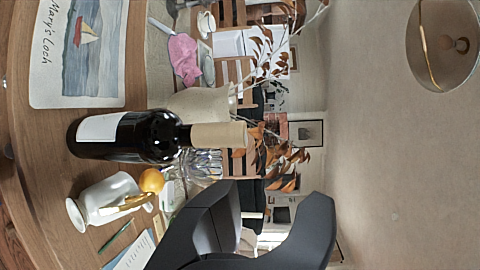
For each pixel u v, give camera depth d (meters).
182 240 0.083
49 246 0.168
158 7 0.480
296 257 0.068
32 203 0.159
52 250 0.169
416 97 1.523
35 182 0.169
